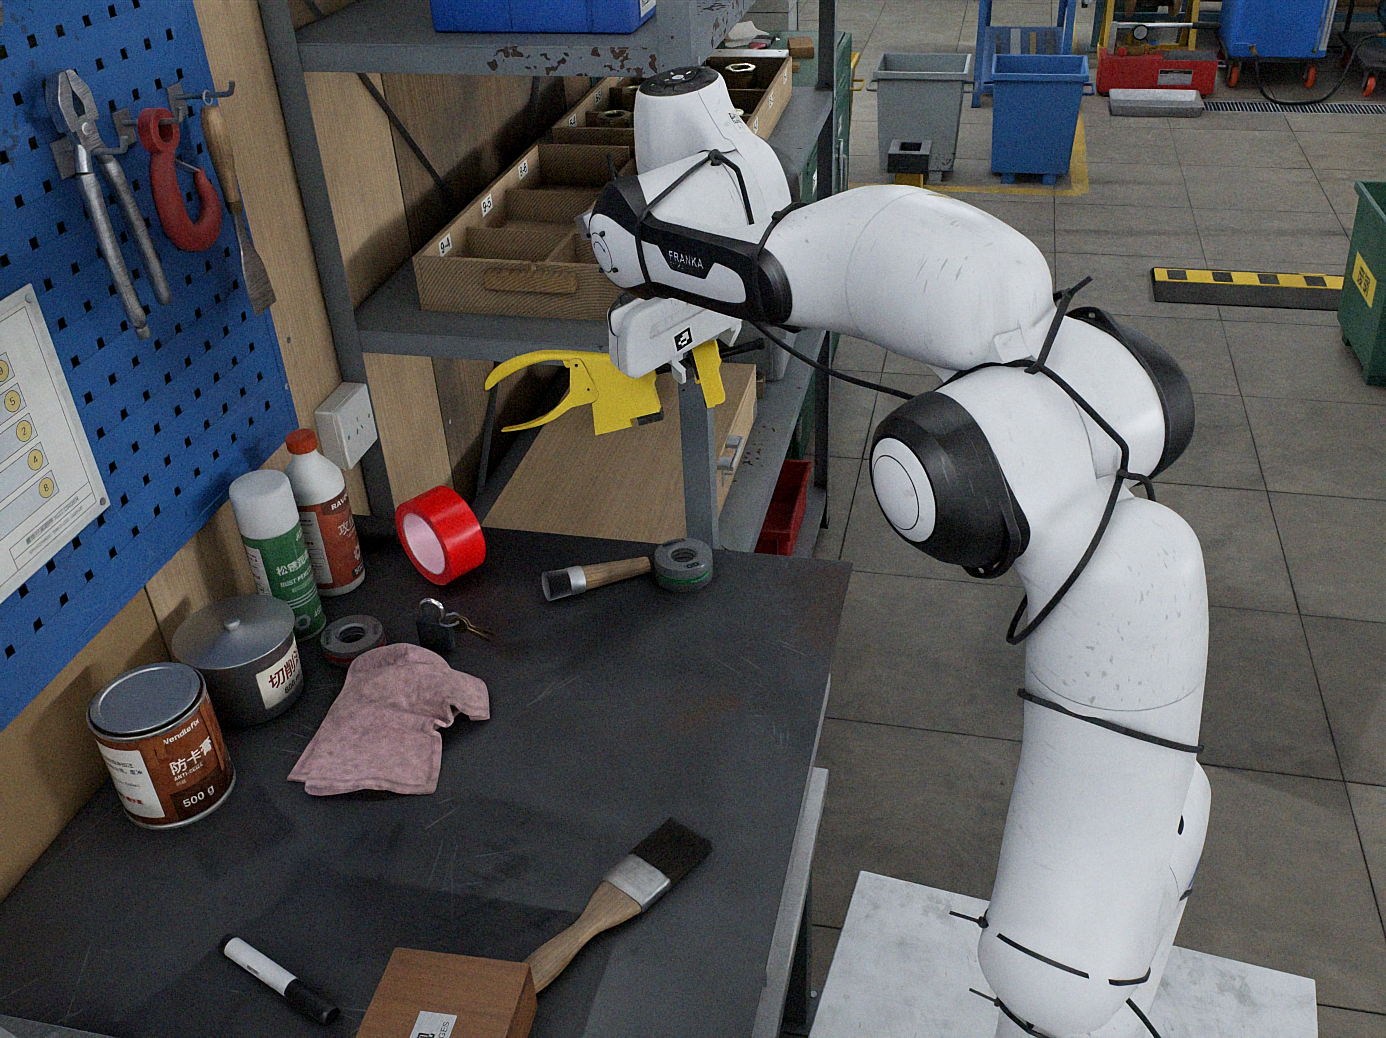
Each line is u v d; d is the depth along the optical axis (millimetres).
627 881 1123
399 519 1530
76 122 1086
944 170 5035
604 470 2027
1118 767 782
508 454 2288
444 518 1479
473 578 1546
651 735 1303
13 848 1168
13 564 1102
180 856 1193
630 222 997
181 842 1207
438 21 1444
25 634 1129
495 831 1202
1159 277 4100
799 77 3030
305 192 1543
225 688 1304
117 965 1092
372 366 1771
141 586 1281
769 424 2339
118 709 1185
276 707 1343
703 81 1059
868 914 1287
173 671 1228
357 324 1656
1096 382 770
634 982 1056
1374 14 6353
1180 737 780
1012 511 739
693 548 1525
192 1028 1037
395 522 1658
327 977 1073
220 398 1387
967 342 783
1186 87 5888
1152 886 813
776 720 1314
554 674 1390
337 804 1240
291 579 1412
